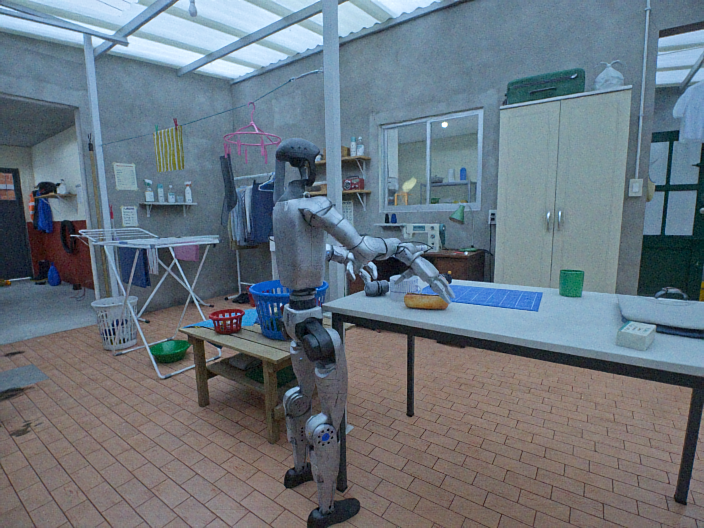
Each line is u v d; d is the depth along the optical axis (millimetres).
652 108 2323
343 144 3794
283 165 1925
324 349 1074
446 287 1117
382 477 1414
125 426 1779
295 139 1081
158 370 2453
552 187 2377
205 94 4406
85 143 3387
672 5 2187
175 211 4200
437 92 3145
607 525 1155
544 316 1043
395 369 2424
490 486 1351
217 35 3339
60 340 3082
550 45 2608
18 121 4688
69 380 2299
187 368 2444
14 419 1833
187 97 4213
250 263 4953
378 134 3538
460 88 3026
